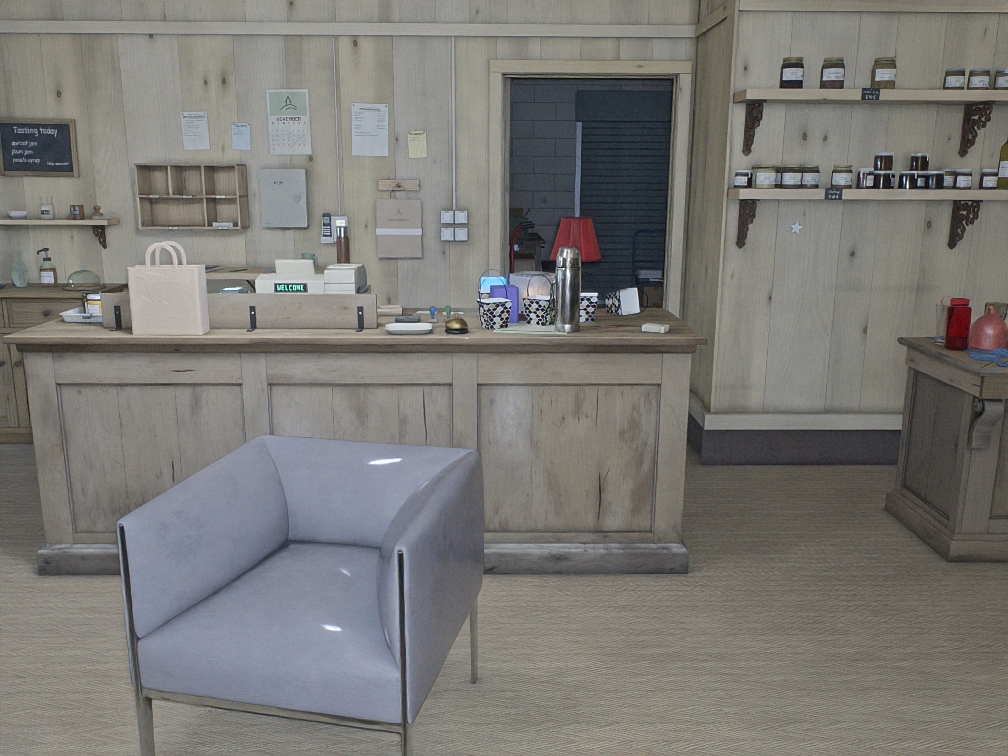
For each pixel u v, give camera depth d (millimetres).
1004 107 4178
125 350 3068
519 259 6731
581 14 4805
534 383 3130
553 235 10147
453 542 2133
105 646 2753
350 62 4844
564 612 2982
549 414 3169
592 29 4806
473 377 3120
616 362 3116
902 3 4048
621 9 4802
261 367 3100
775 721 2388
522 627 2881
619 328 3244
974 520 3377
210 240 5053
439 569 2014
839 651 2744
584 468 3218
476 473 2360
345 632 1943
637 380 3132
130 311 3184
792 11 4066
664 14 4812
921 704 2468
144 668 1992
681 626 2892
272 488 2365
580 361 3113
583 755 2243
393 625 1830
